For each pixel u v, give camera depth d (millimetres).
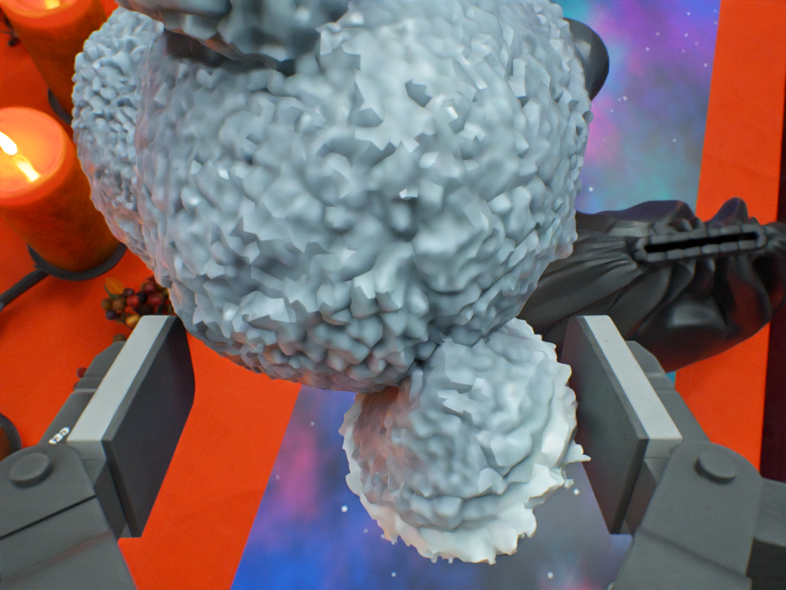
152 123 103
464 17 90
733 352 670
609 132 743
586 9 803
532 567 568
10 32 651
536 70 97
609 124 747
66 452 85
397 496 116
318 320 94
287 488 560
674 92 779
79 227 499
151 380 105
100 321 585
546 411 107
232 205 90
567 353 124
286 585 534
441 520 110
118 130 185
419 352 104
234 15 79
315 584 537
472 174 86
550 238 105
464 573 558
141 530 100
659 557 66
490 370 106
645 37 802
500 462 103
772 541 79
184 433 563
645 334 508
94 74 191
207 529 540
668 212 535
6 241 597
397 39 85
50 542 73
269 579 533
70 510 77
